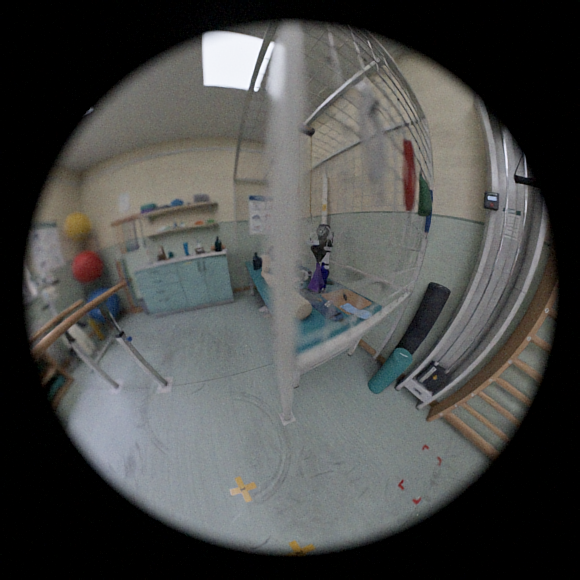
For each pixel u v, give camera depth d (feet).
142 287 3.584
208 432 1.337
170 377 2.202
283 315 0.572
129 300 4.060
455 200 0.877
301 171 0.348
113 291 1.117
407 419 1.326
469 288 0.892
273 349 3.787
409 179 0.597
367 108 0.219
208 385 2.372
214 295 5.552
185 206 3.983
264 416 1.914
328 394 2.402
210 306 5.840
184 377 2.371
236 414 1.863
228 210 5.557
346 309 2.407
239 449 1.180
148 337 3.226
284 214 0.395
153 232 4.010
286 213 0.396
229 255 6.566
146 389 1.581
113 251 2.897
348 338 1.116
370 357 3.254
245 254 6.975
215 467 0.733
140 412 0.995
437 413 0.929
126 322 3.513
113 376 1.241
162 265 3.857
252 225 6.459
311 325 2.037
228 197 5.255
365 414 1.779
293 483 0.670
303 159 0.350
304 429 1.670
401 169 1.548
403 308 2.315
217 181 4.614
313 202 4.754
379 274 2.934
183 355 3.026
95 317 1.898
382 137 0.341
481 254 0.637
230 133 3.359
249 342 3.996
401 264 2.318
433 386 1.302
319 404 2.186
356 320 2.117
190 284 4.798
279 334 0.613
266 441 1.413
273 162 0.314
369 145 0.346
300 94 0.170
